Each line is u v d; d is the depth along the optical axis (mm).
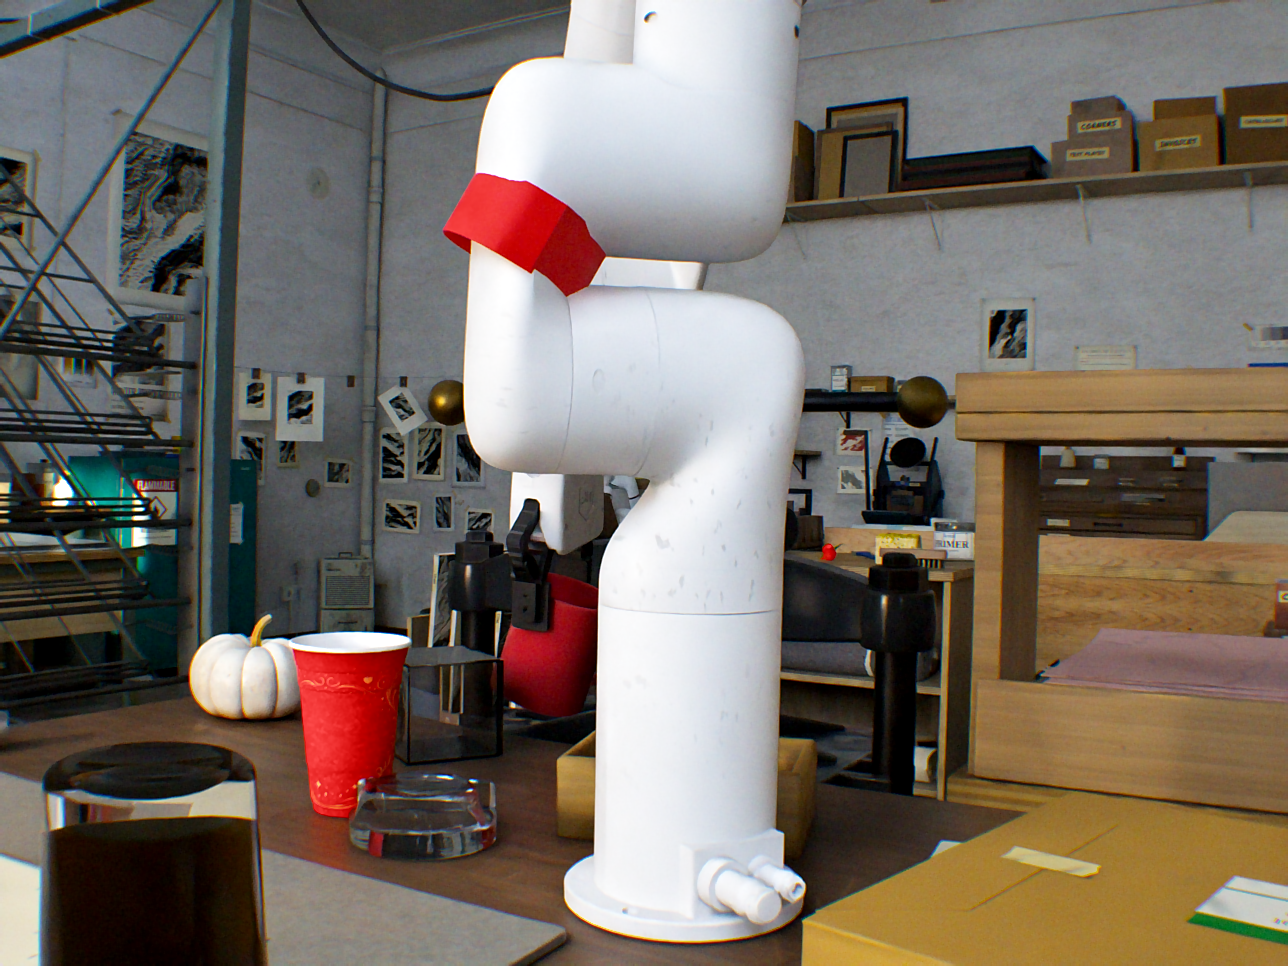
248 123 7107
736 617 572
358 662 733
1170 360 5434
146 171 6474
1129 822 633
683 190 553
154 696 5582
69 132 6040
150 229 6509
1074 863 562
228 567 1253
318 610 7444
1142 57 5505
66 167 6034
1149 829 619
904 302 6132
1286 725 754
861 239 6260
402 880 630
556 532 943
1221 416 778
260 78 7176
